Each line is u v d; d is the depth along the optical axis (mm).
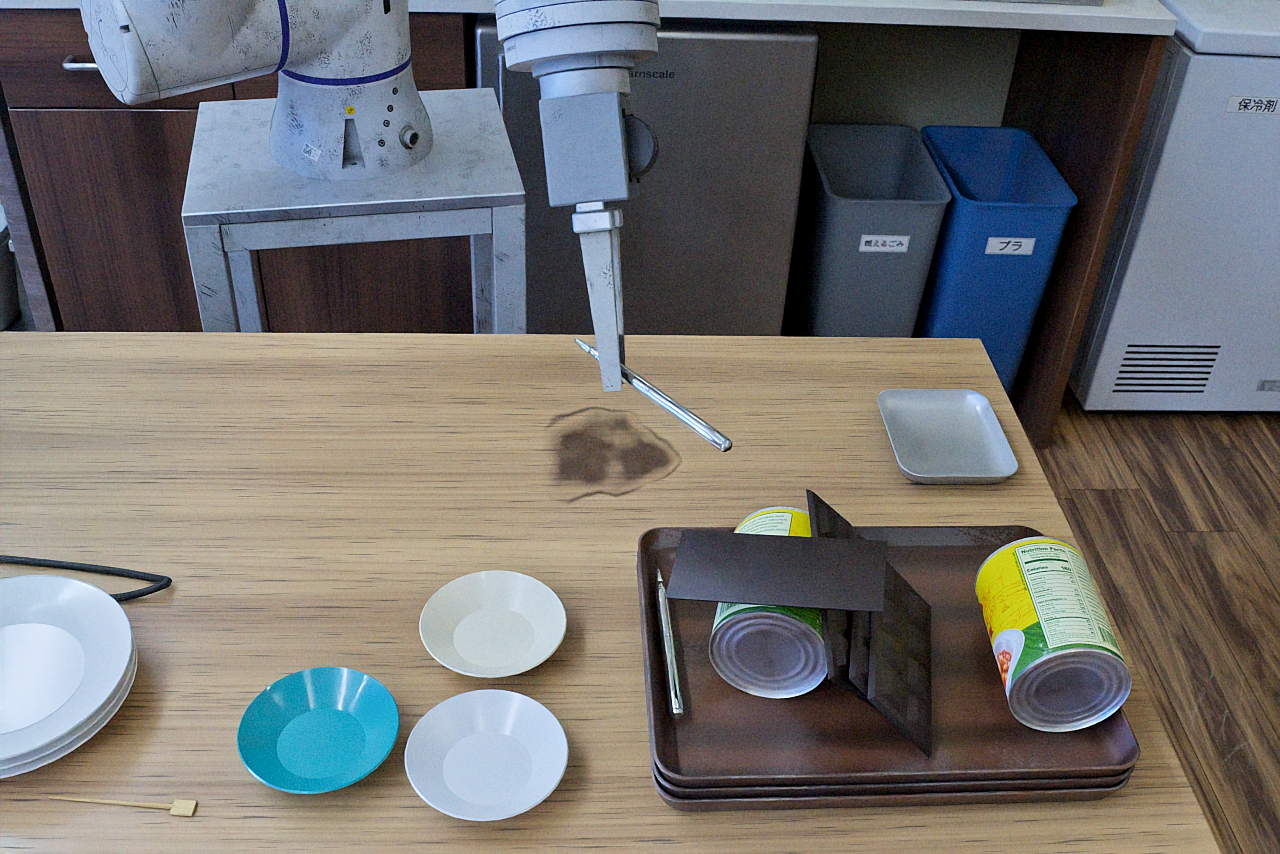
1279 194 2326
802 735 787
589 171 751
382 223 1468
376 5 1403
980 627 868
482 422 1068
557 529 965
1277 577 2279
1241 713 2017
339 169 1479
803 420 1090
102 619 826
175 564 916
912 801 763
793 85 2046
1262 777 1914
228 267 1481
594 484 1009
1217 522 2397
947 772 744
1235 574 2281
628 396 1106
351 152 1496
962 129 2543
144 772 770
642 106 2055
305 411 1069
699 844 748
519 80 2017
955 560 921
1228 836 1826
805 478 1027
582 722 818
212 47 1302
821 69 2629
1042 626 773
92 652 809
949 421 1095
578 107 744
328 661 849
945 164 2586
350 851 733
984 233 2321
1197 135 2245
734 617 774
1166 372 2566
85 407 1060
